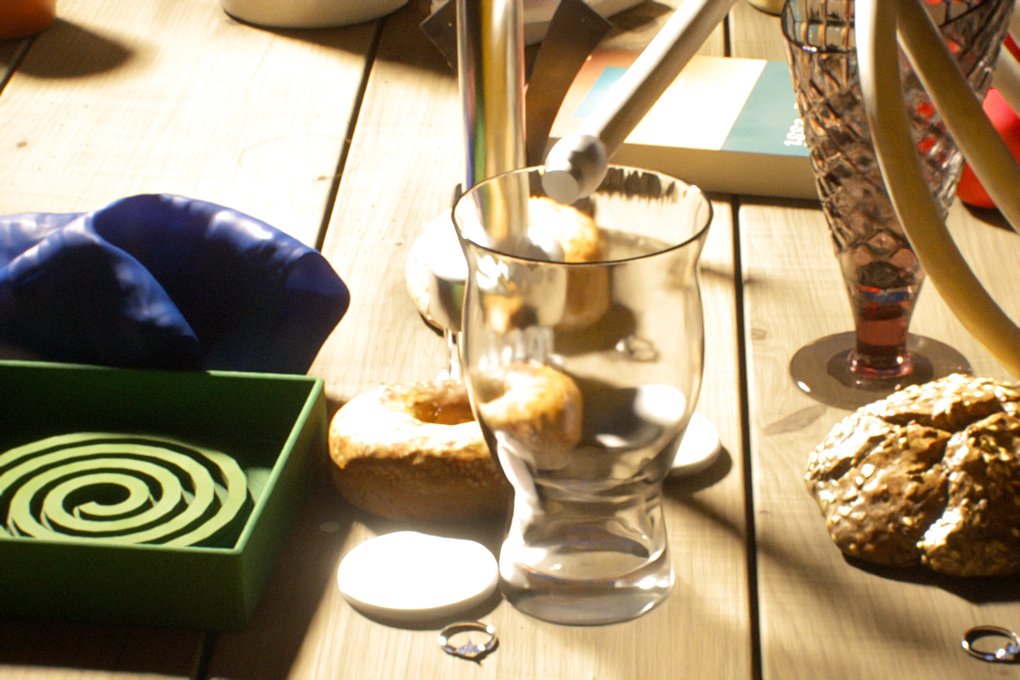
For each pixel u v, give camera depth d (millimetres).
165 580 1011
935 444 1055
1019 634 1004
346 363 1211
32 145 1446
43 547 1014
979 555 1032
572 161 994
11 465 1113
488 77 1119
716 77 1447
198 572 1008
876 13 1065
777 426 1151
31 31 1590
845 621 1015
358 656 1001
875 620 1015
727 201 1361
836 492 1067
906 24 1074
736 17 1597
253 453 1131
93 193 1387
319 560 1062
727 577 1044
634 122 1021
